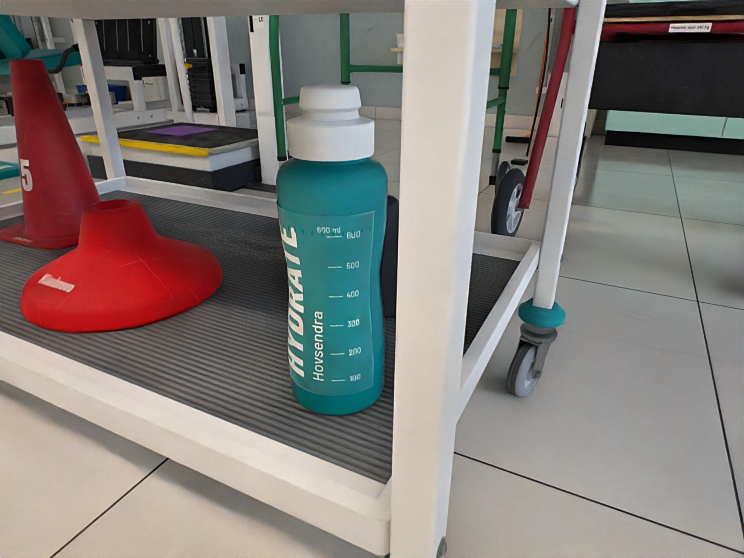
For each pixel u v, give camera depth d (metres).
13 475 0.567
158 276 0.502
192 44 3.037
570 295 0.993
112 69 3.018
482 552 0.484
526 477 0.570
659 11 1.050
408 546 0.258
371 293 0.340
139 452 0.601
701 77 1.076
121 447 0.608
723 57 1.045
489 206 1.552
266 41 1.540
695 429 0.644
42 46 4.520
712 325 0.888
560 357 0.792
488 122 3.152
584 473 0.575
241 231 0.730
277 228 0.743
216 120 3.018
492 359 0.786
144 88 3.999
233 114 3.058
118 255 0.501
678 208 1.546
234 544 0.490
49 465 0.581
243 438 0.344
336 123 0.290
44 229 0.685
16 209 0.792
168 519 0.516
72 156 0.685
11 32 2.378
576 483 0.562
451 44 0.158
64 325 0.463
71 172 0.685
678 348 0.819
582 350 0.811
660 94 1.126
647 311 0.934
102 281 0.483
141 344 0.451
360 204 0.301
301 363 0.351
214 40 2.825
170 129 1.934
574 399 0.697
